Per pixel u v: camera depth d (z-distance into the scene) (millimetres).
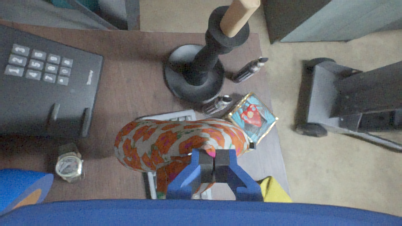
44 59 428
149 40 543
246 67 510
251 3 278
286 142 1460
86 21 722
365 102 1332
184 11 1417
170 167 162
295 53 1622
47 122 418
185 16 1413
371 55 1829
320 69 1496
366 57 1813
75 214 101
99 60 480
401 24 1814
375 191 1583
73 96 445
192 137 176
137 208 102
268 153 582
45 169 437
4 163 426
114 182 464
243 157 559
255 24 1564
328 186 1490
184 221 96
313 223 95
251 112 529
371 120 1410
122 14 761
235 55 608
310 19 1242
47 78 425
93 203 106
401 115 1274
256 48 633
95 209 102
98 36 510
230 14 305
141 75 521
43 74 426
